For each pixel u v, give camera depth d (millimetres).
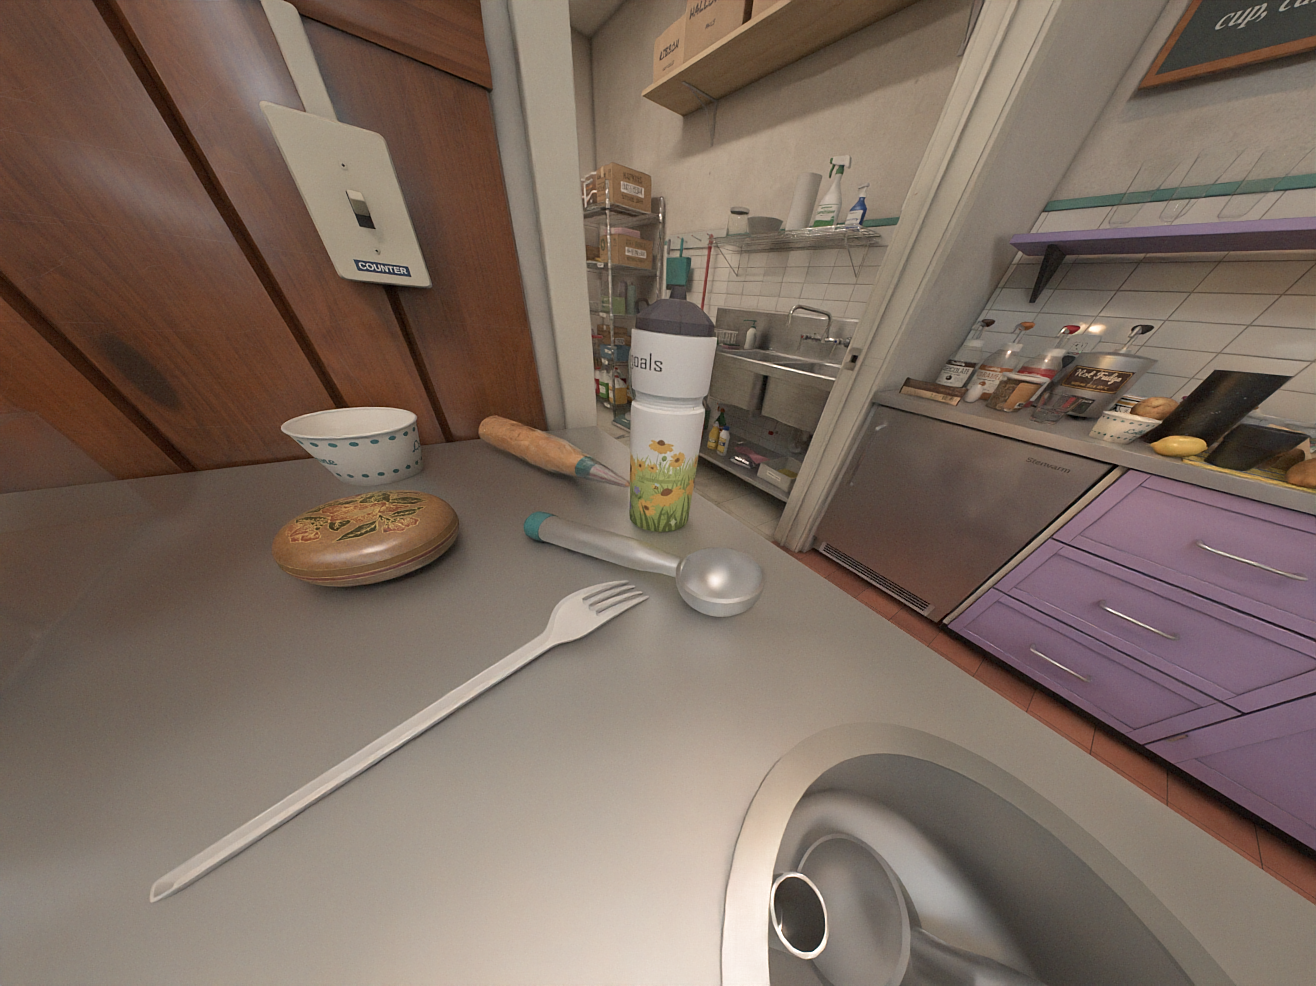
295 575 208
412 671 187
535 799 145
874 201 1455
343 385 371
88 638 186
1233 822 851
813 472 1403
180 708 161
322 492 327
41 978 99
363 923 113
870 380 1121
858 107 1394
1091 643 925
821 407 1420
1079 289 1107
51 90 213
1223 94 841
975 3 1084
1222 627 748
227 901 114
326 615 212
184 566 235
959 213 836
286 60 241
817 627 240
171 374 301
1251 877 144
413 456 361
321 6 244
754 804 148
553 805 143
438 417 445
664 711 181
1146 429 785
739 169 1878
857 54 1343
